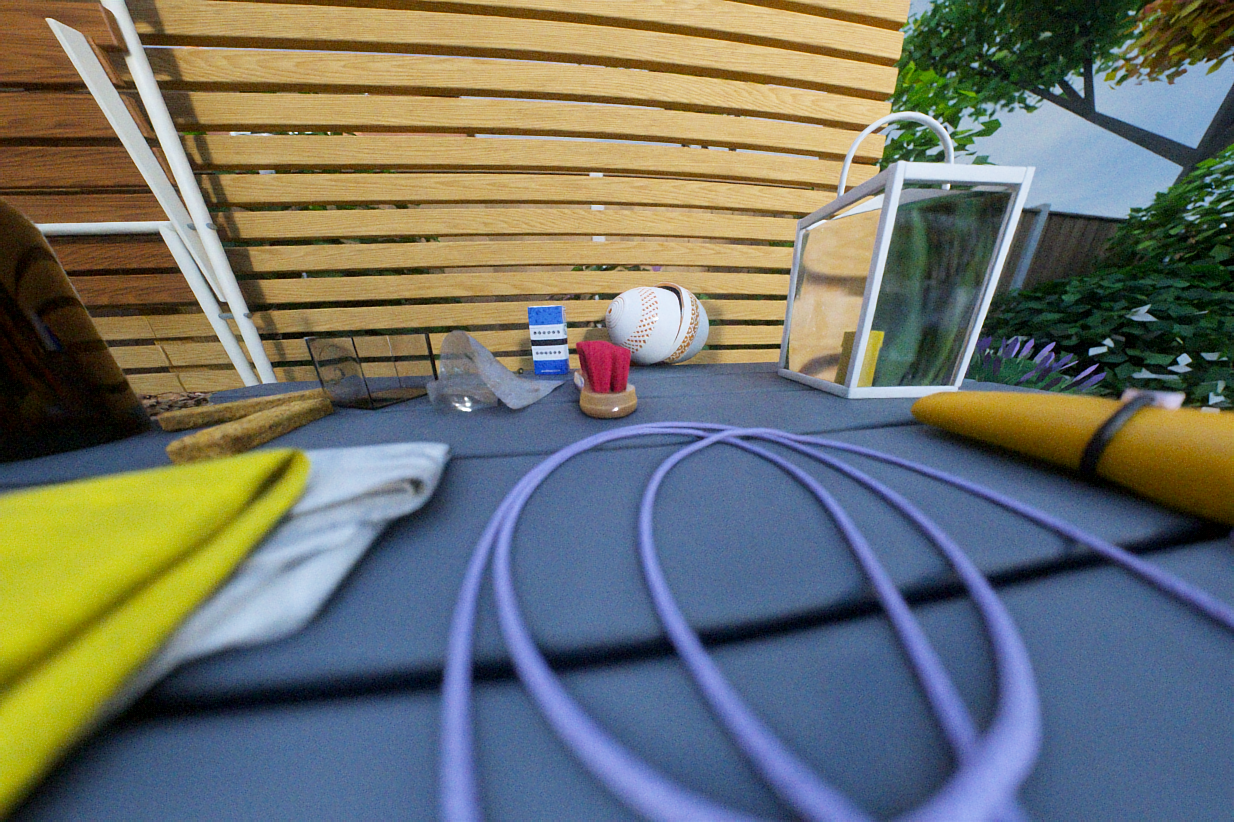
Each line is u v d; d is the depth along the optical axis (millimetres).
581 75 418
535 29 392
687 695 51
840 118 480
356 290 472
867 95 482
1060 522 86
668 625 62
